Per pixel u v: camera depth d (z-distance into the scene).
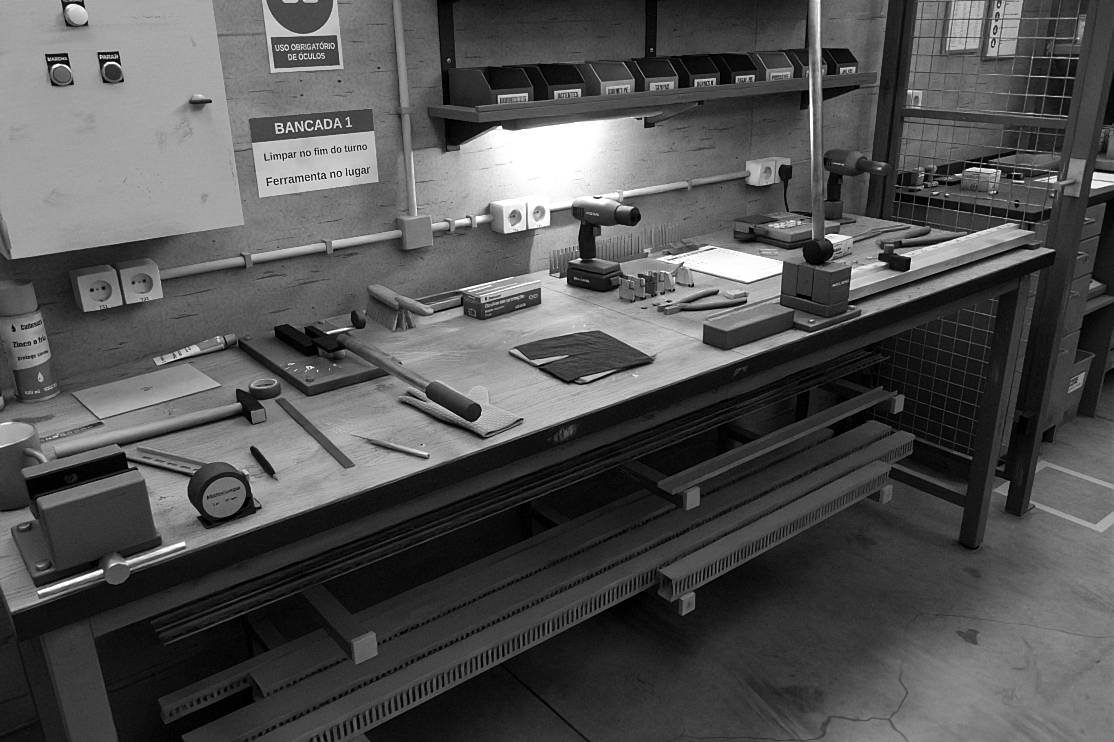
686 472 1.968
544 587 1.935
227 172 1.520
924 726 2.034
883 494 2.402
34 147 1.338
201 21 1.431
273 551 1.221
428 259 2.070
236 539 1.128
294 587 1.604
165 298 1.731
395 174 1.960
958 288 2.094
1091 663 2.219
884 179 2.953
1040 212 2.717
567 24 2.129
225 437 1.388
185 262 1.736
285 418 1.450
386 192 1.958
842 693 2.136
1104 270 3.371
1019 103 3.541
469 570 2.035
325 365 1.611
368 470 1.279
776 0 2.541
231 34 1.674
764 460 2.463
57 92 1.336
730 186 2.636
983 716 2.060
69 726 1.106
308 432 1.396
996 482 3.069
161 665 1.937
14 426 1.225
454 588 1.937
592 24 2.173
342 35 1.804
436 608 1.873
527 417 1.438
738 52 2.476
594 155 2.288
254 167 1.768
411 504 1.343
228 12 1.660
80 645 1.087
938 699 2.113
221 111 1.487
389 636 1.808
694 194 2.552
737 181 2.648
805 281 1.848
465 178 2.072
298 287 1.893
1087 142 2.446
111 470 1.056
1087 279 3.071
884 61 2.845
